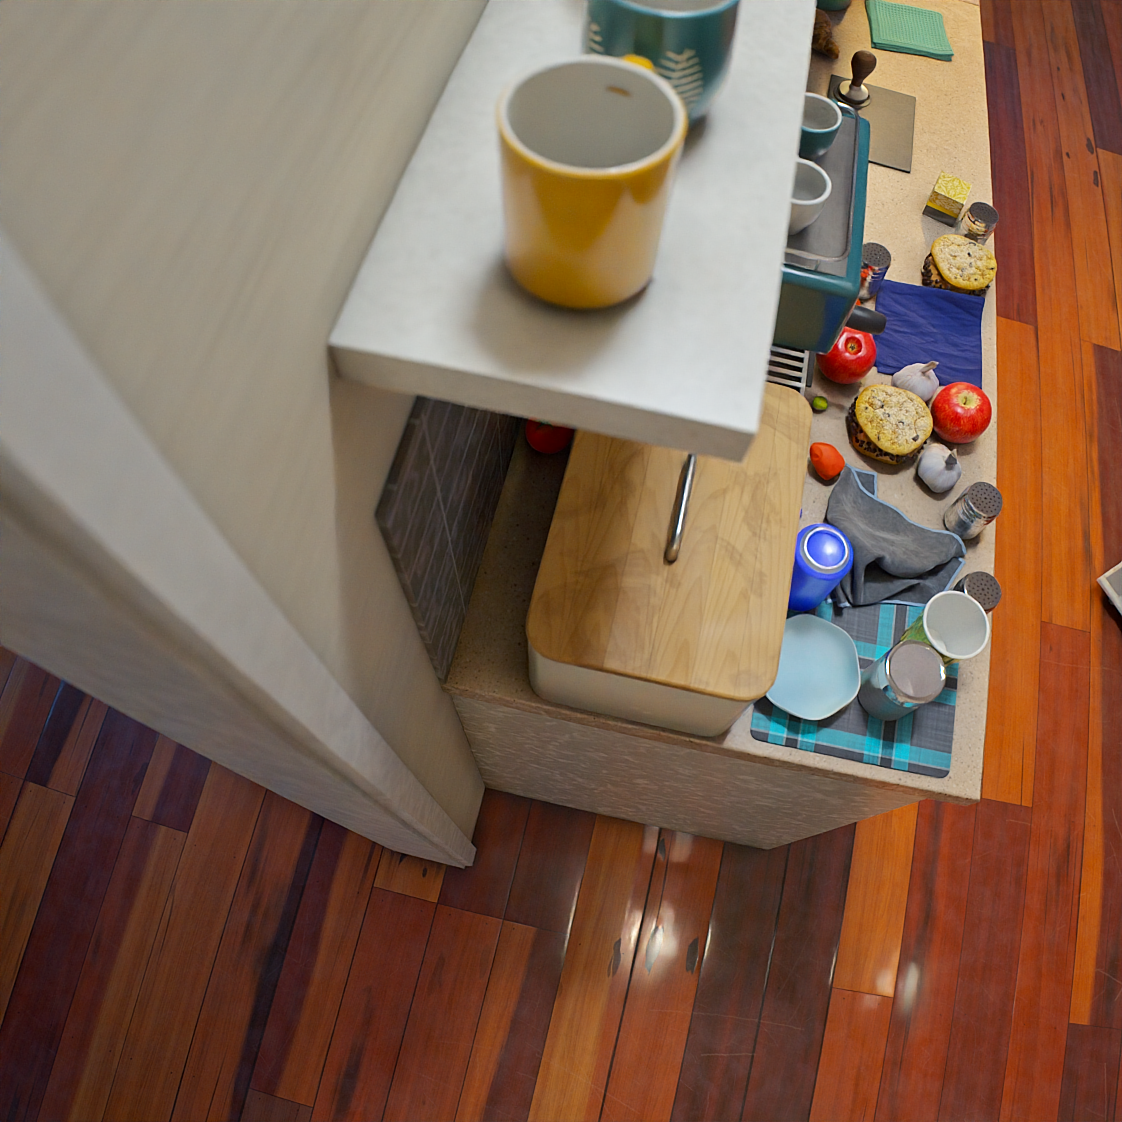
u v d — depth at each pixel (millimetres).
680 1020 1645
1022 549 2069
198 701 428
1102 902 1752
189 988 1619
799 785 1114
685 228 456
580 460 872
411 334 422
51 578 261
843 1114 1581
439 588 808
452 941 1685
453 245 444
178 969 1631
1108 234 2508
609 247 382
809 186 812
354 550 546
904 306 1194
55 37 185
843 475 1066
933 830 1805
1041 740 1888
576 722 994
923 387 1100
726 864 1766
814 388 1138
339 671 570
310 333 396
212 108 263
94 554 251
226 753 657
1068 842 1801
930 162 1321
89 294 229
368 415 512
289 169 330
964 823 1813
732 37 426
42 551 235
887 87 1388
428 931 1690
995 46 2846
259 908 1688
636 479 867
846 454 1102
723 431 415
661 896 1737
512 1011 1639
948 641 994
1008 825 1813
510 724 1148
